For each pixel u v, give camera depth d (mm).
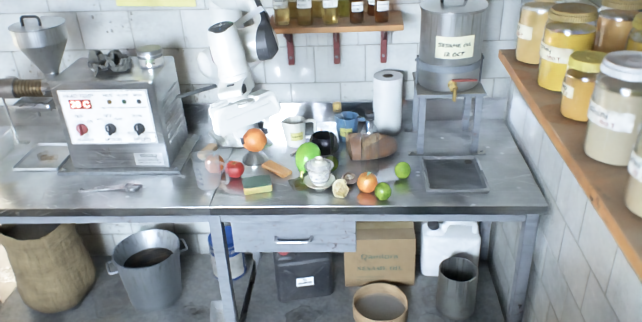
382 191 1791
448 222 2421
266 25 1567
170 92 2047
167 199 1891
